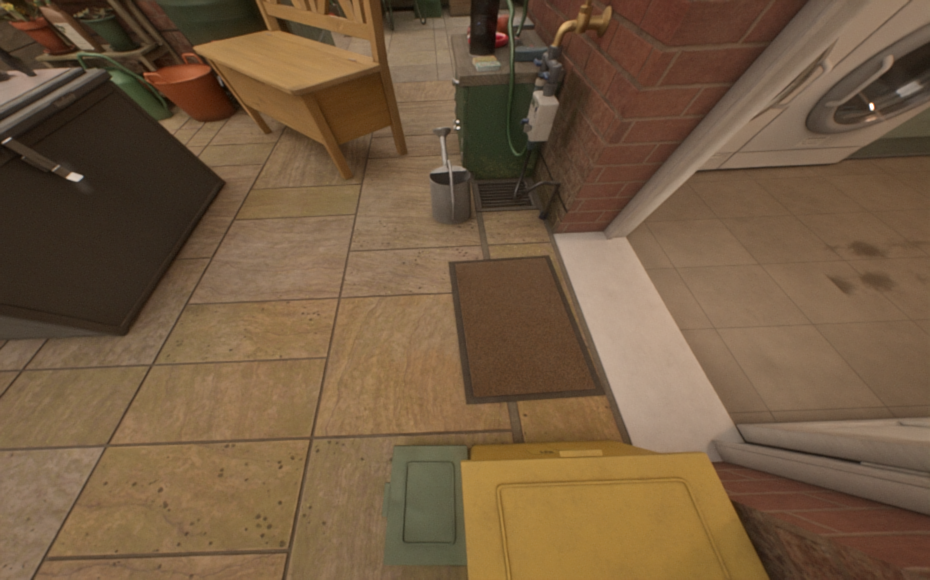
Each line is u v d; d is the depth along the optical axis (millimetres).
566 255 1071
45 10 1433
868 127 1128
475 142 1157
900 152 1333
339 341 900
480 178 1353
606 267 1032
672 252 1061
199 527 646
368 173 1423
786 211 1164
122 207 955
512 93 951
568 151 950
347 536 628
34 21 1474
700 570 397
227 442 746
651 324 896
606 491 451
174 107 1953
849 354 820
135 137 1013
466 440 728
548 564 405
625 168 809
